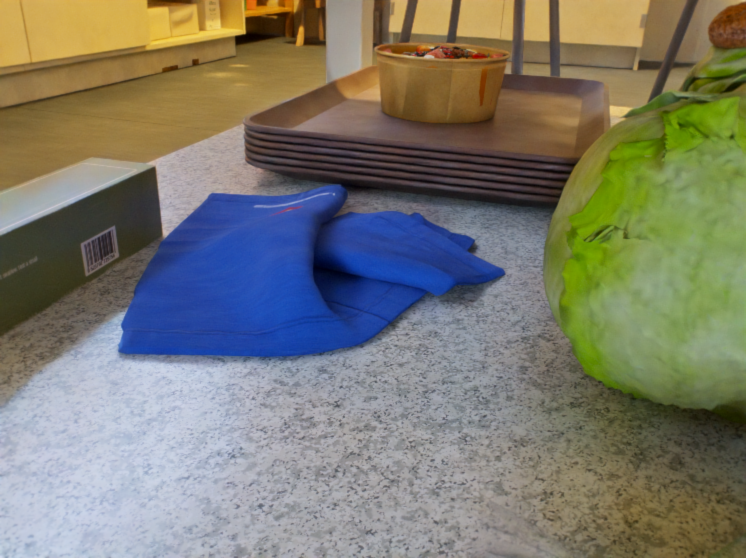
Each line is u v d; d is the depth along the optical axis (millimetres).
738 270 262
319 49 3584
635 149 295
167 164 684
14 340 369
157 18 2638
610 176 294
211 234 501
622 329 295
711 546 255
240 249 444
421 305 423
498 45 3418
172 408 319
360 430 308
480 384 345
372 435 305
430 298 432
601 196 298
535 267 482
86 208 422
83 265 427
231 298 406
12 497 265
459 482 280
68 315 396
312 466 286
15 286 375
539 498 273
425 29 3425
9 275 370
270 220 458
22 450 289
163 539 248
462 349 376
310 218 455
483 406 328
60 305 407
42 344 366
